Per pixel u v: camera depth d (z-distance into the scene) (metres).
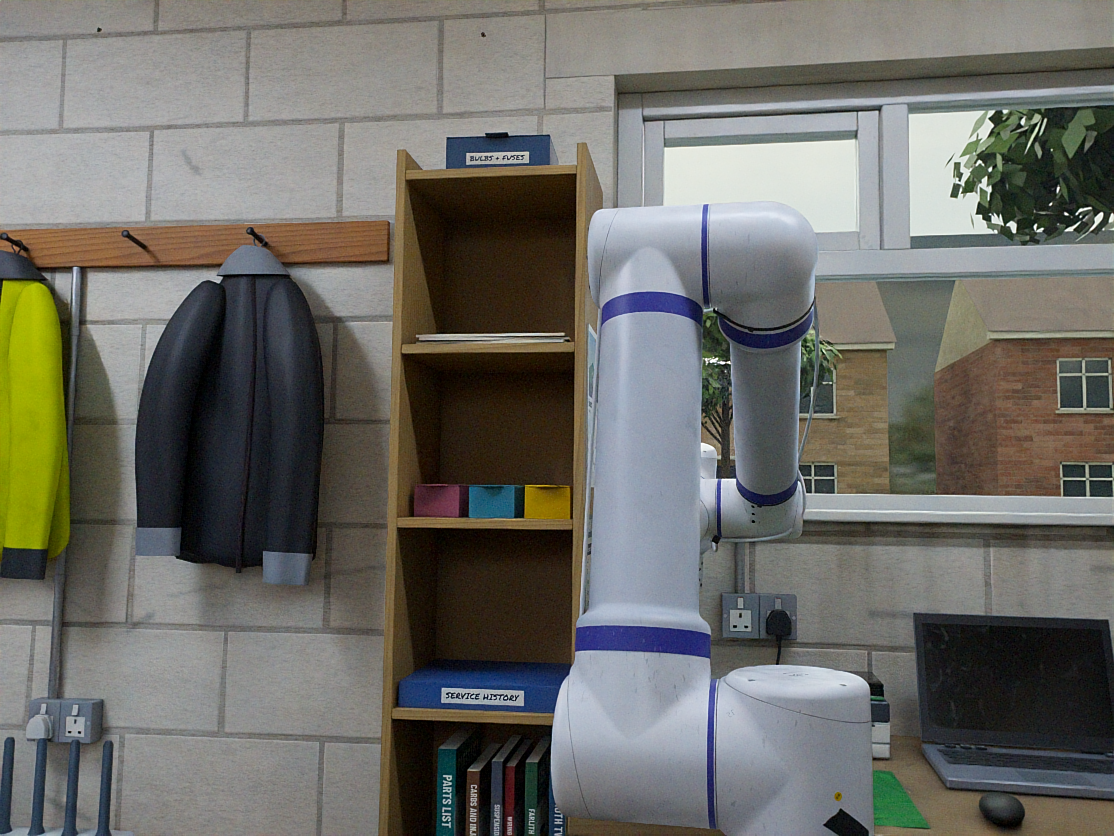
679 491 1.189
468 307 2.172
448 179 1.905
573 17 2.217
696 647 1.137
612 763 1.086
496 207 2.084
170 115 2.336
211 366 2.160
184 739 2.200
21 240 2.339
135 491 2.267
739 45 2.159
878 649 2.013
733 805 1.066
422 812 2.021
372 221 2.222
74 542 2.276
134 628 2.240
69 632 2.260
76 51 2.384
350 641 2.166
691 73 2.182
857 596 2.026
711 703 1.100
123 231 2.219
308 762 2.156
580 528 1.801
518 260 2.166
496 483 2.130
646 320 1.243
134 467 2.273
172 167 2.323
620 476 1.196
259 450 2.120
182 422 2.106
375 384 2.208
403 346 1.880
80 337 2.319
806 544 2.049
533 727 2.074
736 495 1.695
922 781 1.654
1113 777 1.632
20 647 2.272
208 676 2.205
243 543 2.111
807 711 1.051
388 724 1.819
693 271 1.267
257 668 2.190
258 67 2.314
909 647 2.005
